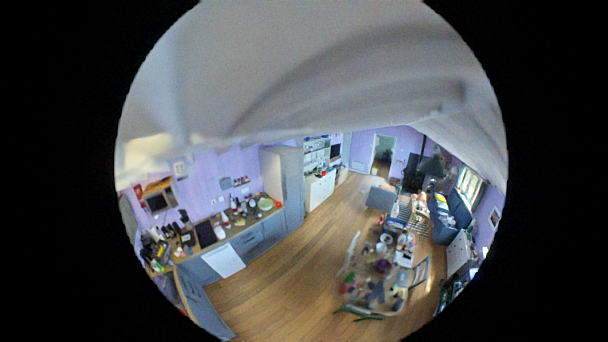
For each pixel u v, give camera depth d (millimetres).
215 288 863
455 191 1969
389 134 4296
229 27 85
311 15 109
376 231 1514
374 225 1705
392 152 7186
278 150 1902
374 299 626
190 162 372
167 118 113
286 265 1667
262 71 272
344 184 4519
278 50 202
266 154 1892
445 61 85
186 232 972
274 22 112
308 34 164
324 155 3728
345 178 4623
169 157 286
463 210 1278
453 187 2255
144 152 269
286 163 1808
